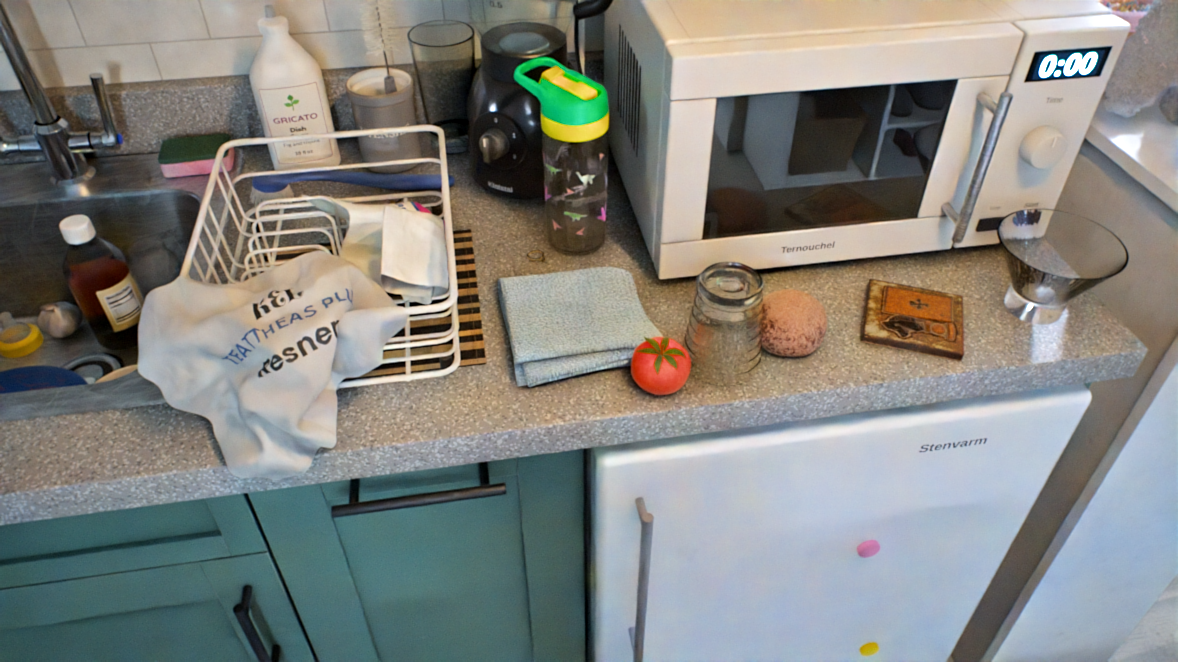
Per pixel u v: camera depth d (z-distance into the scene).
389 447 0.783
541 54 0.982
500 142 1.009
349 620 1.023
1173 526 1.169
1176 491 1.108
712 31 0.814
